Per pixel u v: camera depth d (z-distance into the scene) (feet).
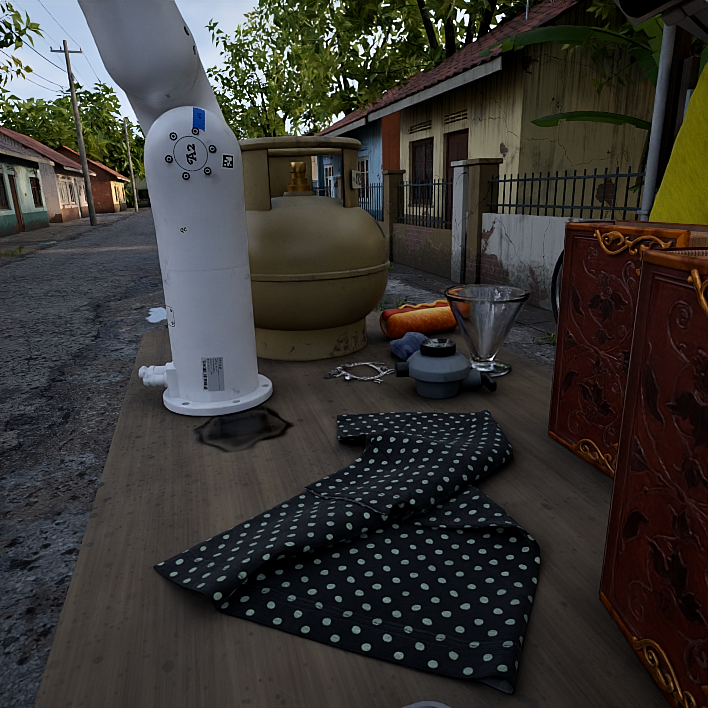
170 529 1.278
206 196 1.752
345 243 2.345
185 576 1.091
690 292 0.737
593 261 1.430
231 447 1.684
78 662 0.918
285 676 0.881
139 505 1.381
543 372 2.290
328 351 2.553
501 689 0.844
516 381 2.192
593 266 1.433
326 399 2.054
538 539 1.207
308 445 1.684
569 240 1.515
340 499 1.313
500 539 1.198
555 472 1.488
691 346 0.739
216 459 1.611
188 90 1.900
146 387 2.234
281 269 2.301
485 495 1.323
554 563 1.129
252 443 1.703
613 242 1.355
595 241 1.416
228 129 1.766
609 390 1.422
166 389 2.100
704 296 0.703
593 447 1.506
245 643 0.948
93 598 1.064
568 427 1.601
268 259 2.301
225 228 1.820
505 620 0.958
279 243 2.289
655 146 10.648
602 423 1.461
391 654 0.911
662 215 1.650
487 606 1.006
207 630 0.979
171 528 1.282
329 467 1.546
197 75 1.913
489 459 1.461
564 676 0.868
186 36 1.715
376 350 2.668
